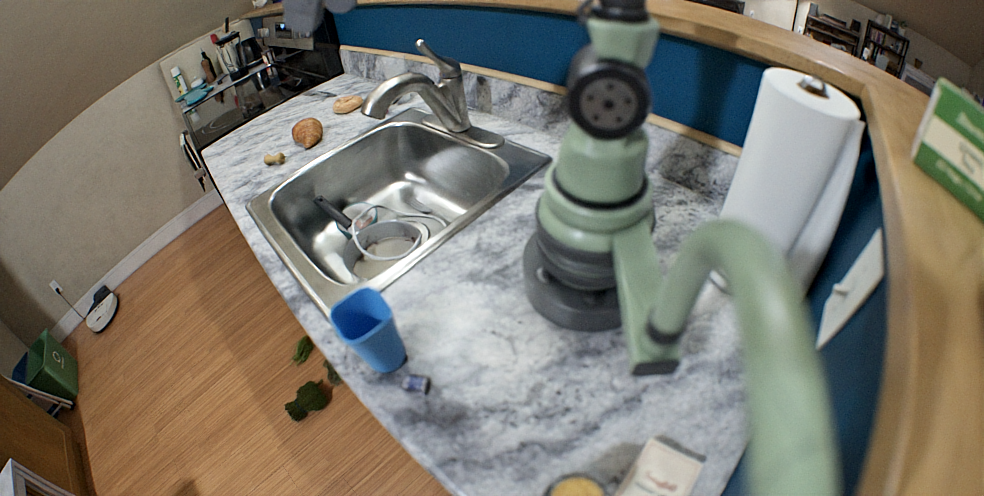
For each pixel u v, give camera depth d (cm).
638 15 25.5
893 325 11.5
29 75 64.8
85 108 124.5
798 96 29.3
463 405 40.3
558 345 45.1
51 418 76.2
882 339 16.4
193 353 145.1
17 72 55.0
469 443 37.0
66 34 74.0
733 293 12.0
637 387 40.0
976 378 6.6
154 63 154.2
